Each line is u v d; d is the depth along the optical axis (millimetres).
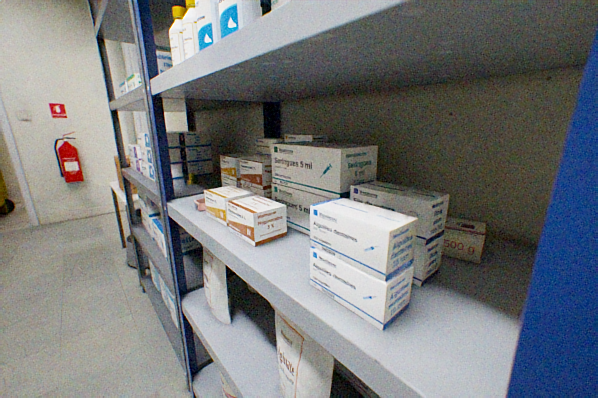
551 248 148
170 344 1303
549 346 157
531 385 167
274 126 1068
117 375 1150
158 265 1153
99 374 1158
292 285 394
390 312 306
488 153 539
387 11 203
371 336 296
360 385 587
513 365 173
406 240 304
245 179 737
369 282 306
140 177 1238
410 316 326
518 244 513
